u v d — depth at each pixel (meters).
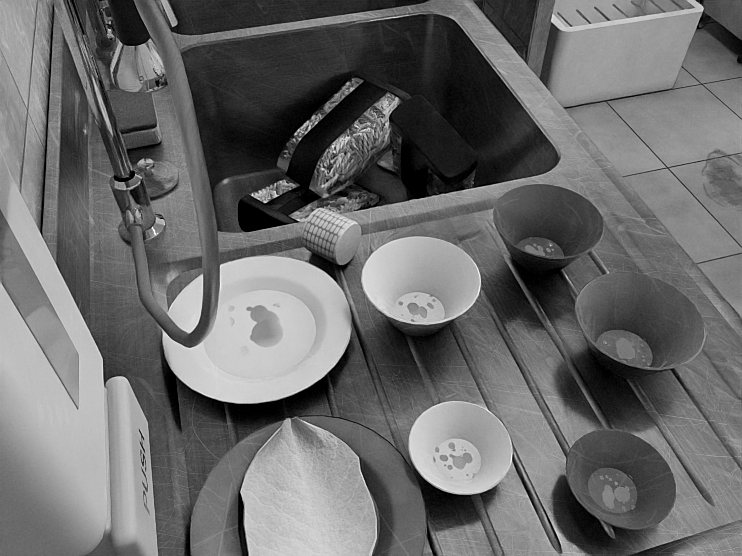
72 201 0.700
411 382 0.625
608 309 0.649
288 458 0.556
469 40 1.049
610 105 2.438
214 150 1.157
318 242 0.699
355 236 0.714
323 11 1.526
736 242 1.965
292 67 1.101
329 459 0.554
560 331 0.665
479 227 0.765
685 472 0.564
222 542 0.511
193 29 1.470
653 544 0.524
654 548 0.521
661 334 0.634
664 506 0.517
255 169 1.214
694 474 0.560
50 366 0.241
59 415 0.239
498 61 0.994
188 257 0.726
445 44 1.125
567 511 0.542
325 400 0.613
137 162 0.836
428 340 0.658
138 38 0.591
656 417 0.596
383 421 0.598
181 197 0.792
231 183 1.202
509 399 0.613
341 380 0.627
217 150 1.161
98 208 0.779
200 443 0.584
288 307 0.679
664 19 2.265
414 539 0.509
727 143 2.284
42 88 0.754
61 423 0.240
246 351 0.642
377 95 1.069
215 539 0.512
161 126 0.887
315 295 0.678
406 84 1.181
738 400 0.611
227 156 1.179
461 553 0.520
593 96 2.424
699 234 1.988
